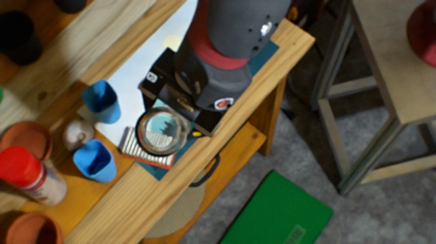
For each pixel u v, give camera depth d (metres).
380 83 1.304
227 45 0.589
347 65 2.136
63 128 1.153
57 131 1.151
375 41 1.311
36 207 1.094
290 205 1.910
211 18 0.579
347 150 2.012
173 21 1.237
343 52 1.621
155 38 1.223
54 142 1.143
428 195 1.943
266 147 1.899
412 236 1.893
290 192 1.927
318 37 2.184
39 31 1.240
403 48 1.302
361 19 1.334
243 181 1.982
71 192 1.103
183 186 1.100
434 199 1.937
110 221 1.079
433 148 2.004
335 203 1.943
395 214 1.922
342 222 1.918
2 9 1.212
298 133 2.041
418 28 1.296
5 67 1.210
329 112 1.920
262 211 1.906
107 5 1.259
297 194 1.923
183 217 1.709
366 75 2.118
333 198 1.950
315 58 2.151
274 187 1.935
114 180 1.109
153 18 1.243
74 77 1.195
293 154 2.013
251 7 0.553
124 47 1.218
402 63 1.288
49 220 1.009
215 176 1.757
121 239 1.066
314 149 2.017
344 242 1.893
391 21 1.329
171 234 1.695
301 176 1.982
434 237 1.890
